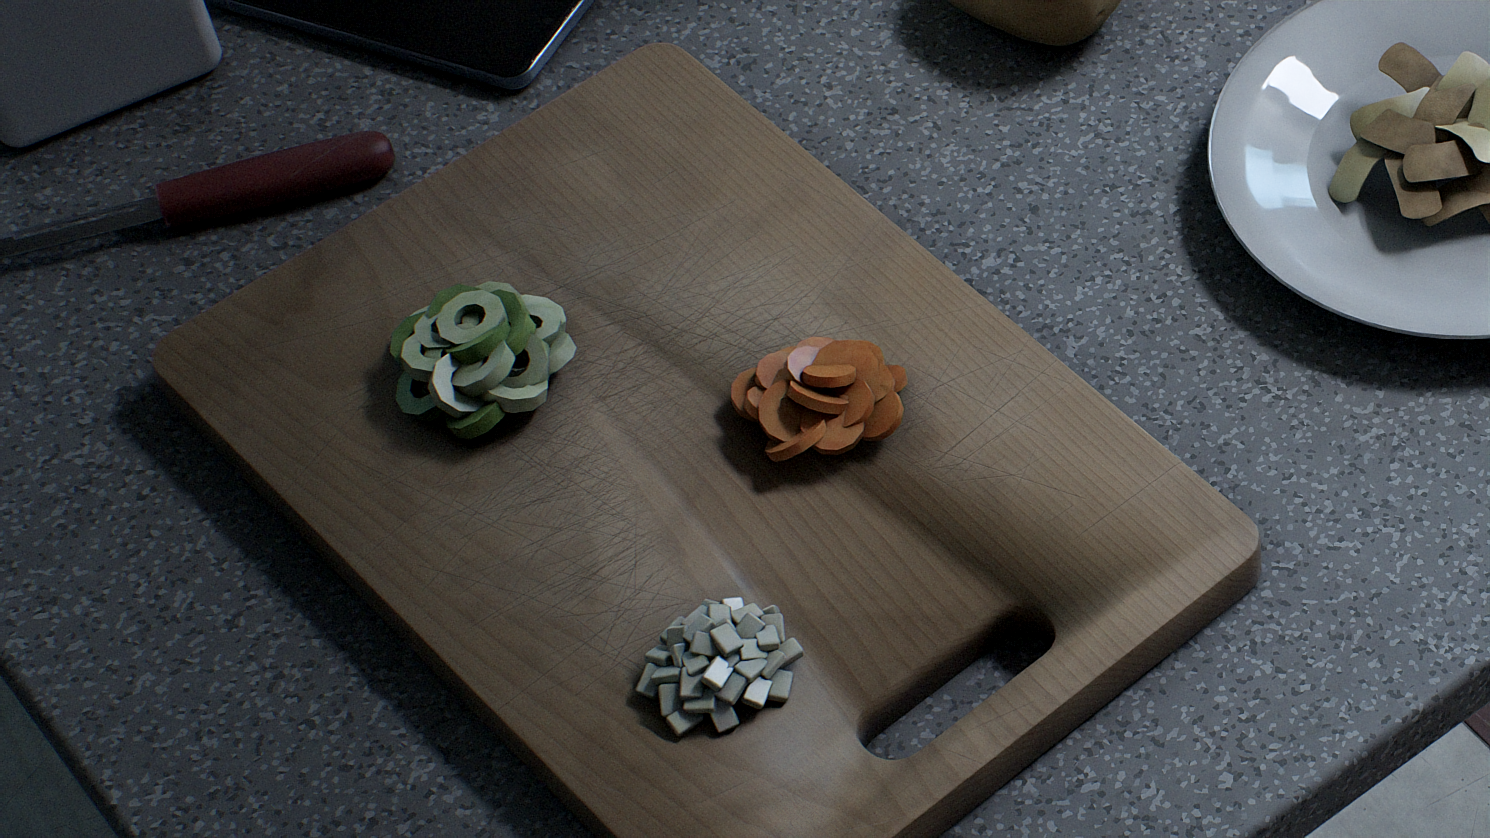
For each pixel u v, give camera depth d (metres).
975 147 1.323
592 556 1.169
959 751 1.114
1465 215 1.286
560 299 1.247
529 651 1.143
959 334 1.233
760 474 1.192
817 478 1.190
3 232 1.299
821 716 1.124
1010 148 1.323
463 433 1.194
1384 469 1.215
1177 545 1.168
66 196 1.311
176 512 1.210
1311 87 1.326
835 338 1.233
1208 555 1.165
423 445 1.202
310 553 1.197
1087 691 1.133
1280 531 1.197
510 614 1.153
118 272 1.285
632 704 1.128
